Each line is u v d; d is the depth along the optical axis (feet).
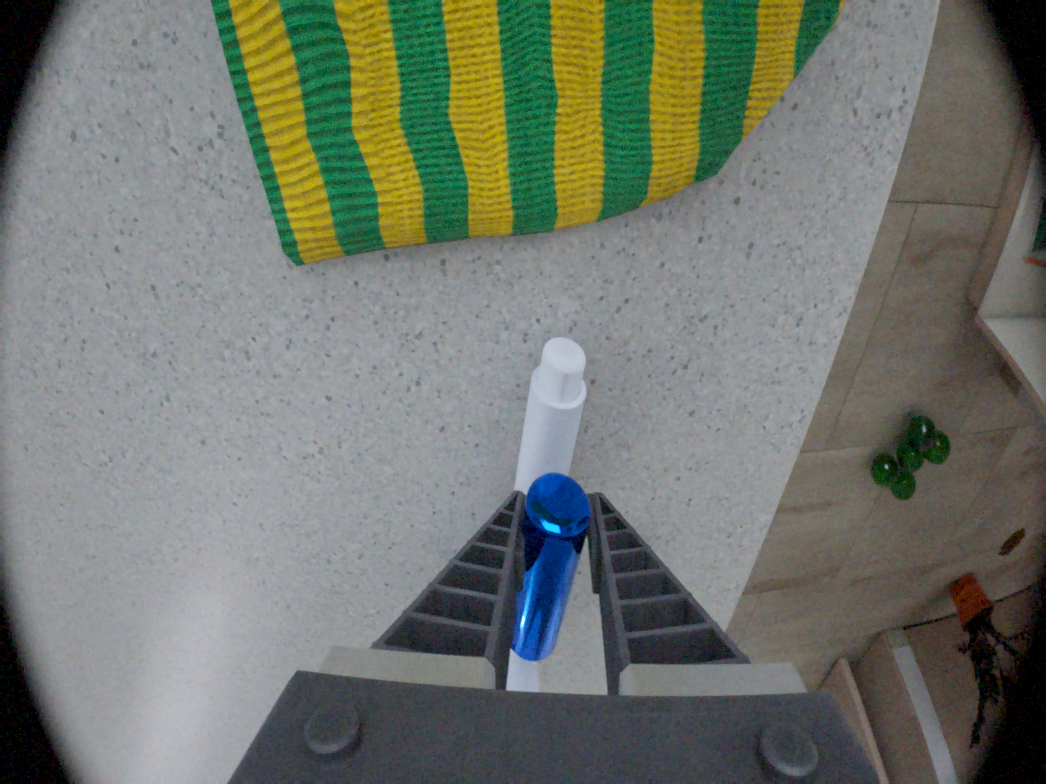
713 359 0.482
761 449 0.555
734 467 0.569
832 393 3.997
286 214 0.356
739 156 0.375
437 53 0.304
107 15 0.293
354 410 0.497
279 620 0.714
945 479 4.753
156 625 0.726
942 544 5.453
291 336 0.446
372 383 0.480
